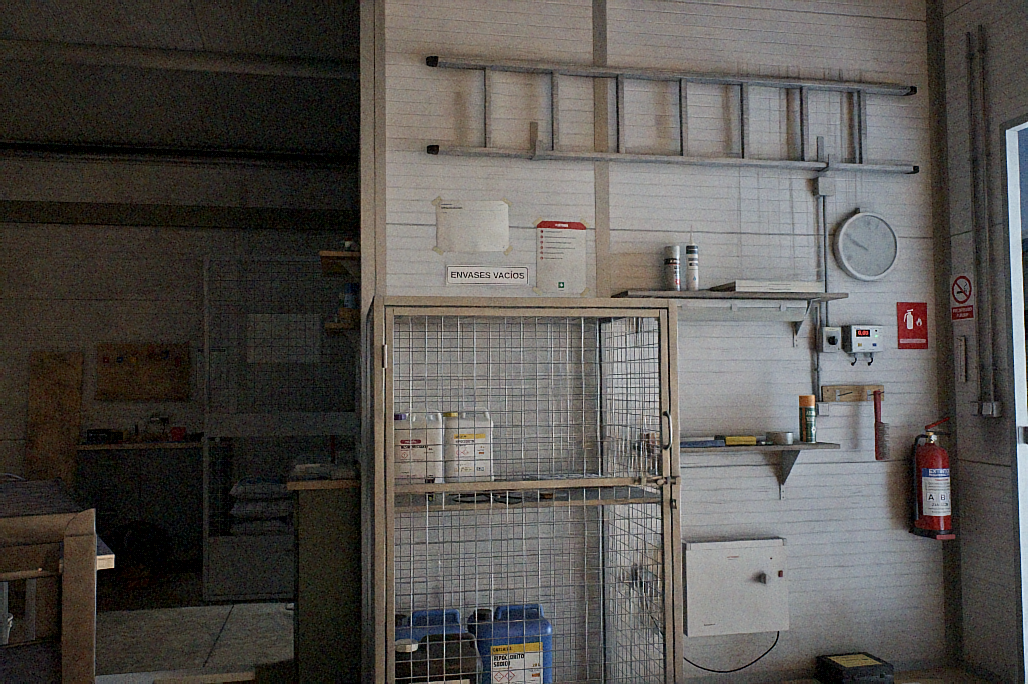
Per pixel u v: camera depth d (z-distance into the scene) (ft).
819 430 12.425
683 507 11.979
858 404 12.566
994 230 11.926
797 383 12.393
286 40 16.570
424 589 11.253
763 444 11.480
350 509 11.379
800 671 12.200
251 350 17.167
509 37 11.793
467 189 11.593
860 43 12.825
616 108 11.912
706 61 12.337
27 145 20.132
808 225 12.533
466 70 11.657
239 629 15.009
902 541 12.602
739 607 11.743
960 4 12.571
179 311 20.953
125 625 15.336
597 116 11.980
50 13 15.401
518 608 10.681
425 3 11.589
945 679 12.138
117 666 13.074
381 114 11.405
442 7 11.633
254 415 17.043
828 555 12.371
